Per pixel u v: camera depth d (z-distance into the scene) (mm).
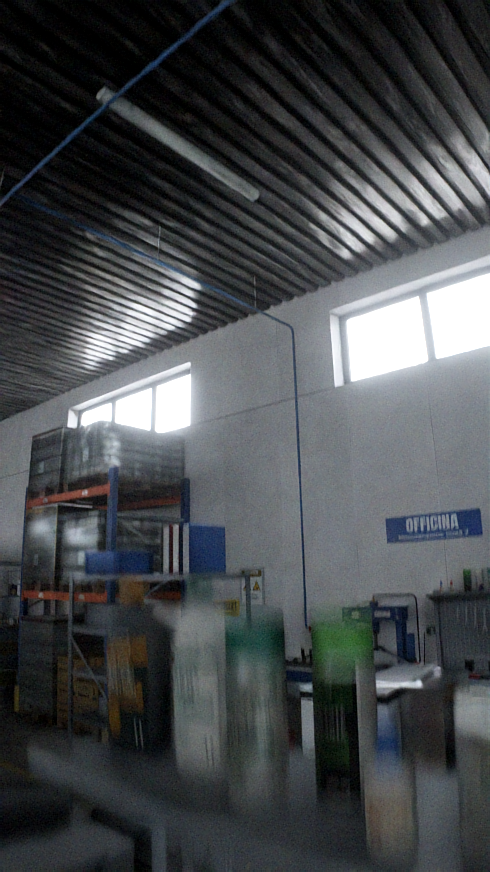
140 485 6429
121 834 2979
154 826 484
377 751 426
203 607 648
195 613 643
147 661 671
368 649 528
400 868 370
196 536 3144
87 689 5507
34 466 7099
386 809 407
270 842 419
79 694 5579
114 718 672
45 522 6647
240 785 503
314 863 382
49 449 6926
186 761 597
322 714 510
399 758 421
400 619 4556
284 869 389
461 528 4697
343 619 528
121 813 516
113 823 3020
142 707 654
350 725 497
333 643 522
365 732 498
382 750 425
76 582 5977
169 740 658
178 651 641
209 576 3009
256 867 405
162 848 756
